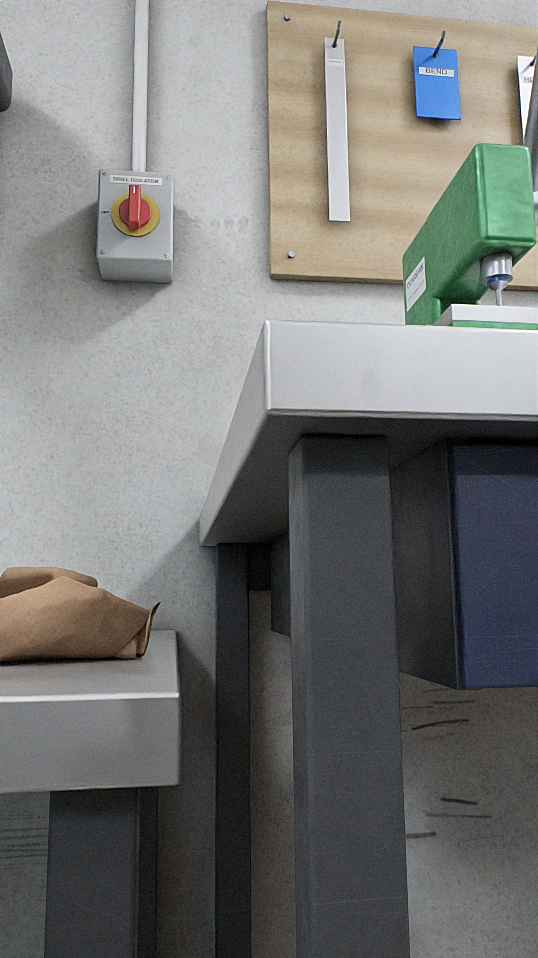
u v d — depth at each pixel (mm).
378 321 1048
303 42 1088
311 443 306
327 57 1072
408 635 365
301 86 1075
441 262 573
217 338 1011
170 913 880
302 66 1081
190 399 991
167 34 1080
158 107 1058
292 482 329
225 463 482
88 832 325
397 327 288
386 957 276
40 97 1037
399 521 382
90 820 326
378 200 1060
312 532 300
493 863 941
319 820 281
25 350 973
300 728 302
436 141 1090
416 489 355
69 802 326
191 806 904
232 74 1084
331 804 283
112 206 946
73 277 998
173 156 1049
